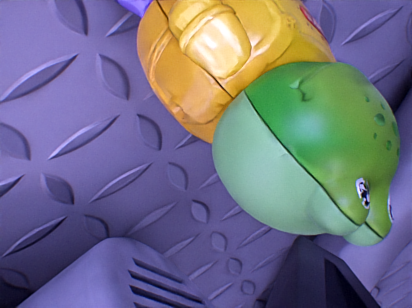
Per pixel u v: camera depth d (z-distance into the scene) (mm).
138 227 351
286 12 202
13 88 246
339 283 132
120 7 242
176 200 349
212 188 358
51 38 238
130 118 287
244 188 190
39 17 229
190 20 196
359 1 305
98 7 238
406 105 364
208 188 356
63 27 237
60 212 311
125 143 298
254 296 488
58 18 233
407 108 362
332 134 181
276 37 197
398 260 581
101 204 321
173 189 341
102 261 274
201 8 196
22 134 264
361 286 133
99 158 296
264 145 183
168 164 324
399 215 387
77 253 341
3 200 286
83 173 299
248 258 438
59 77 252
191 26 196
